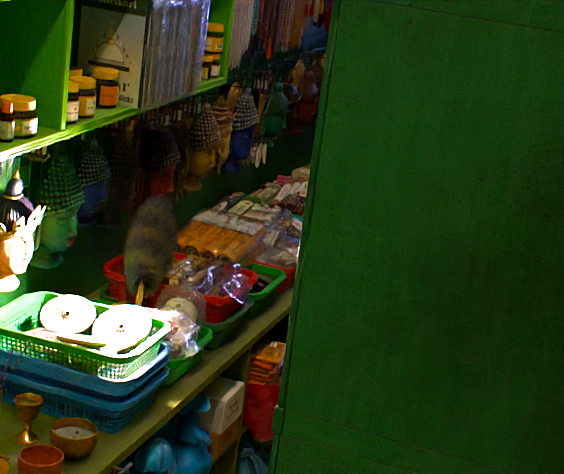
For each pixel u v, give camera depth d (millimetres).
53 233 2916
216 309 3126
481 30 669
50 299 2829
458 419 731
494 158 684
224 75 3446
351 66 701
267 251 3642
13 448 2480
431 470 746
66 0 2540
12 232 2713
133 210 3431
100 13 2891
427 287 717
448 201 700
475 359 718
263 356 3292
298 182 4152
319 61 4670
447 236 705
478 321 711
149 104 2968
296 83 4546
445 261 709
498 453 728
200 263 3194
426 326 724
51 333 2694
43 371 2586
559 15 652
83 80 2727
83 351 2545
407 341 731
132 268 2999
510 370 712
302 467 778
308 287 745
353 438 760
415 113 694
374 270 727
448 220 703
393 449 752
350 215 724
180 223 3861
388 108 699
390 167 707
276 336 3818
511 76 669
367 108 703
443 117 689
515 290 699
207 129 3630
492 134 681
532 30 659
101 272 3393
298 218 3974
